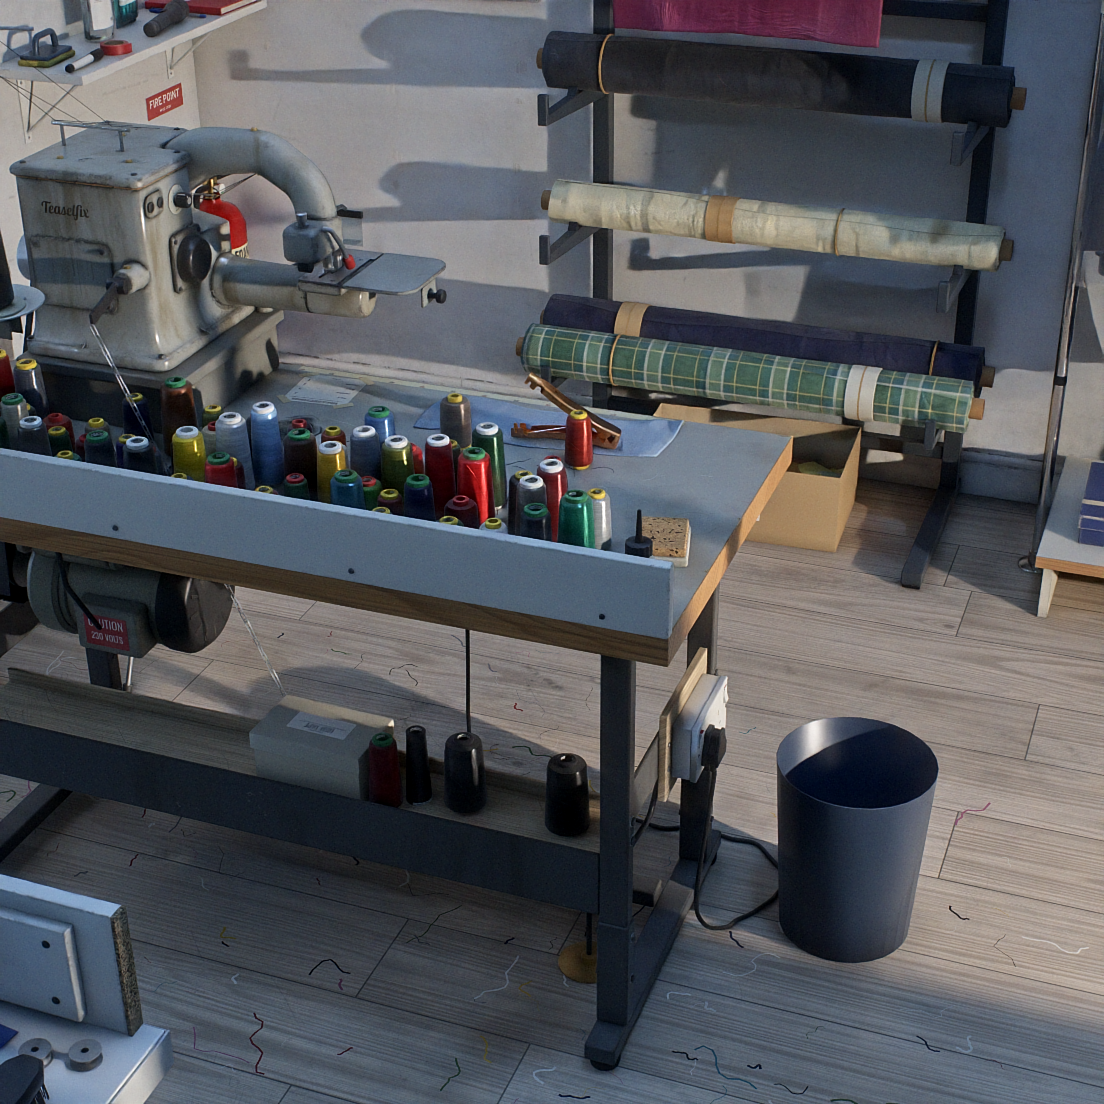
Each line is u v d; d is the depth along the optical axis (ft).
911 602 11.857
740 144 12.661
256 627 11.642
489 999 8.635
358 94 13.514
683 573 7.363
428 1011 8.567
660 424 8.602
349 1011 8.570
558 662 11.249
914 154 12.268
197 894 9.327
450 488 7.692
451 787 8.191
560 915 9.164
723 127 12.649
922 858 9.540
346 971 8.813
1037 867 9.467
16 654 11.376
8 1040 4.876
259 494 7.348
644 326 12.653
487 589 7.125
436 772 8.543
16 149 12.031
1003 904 9.211
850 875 8.545
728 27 11.196
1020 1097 8.061
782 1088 8.121
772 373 11.952
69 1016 4.890
